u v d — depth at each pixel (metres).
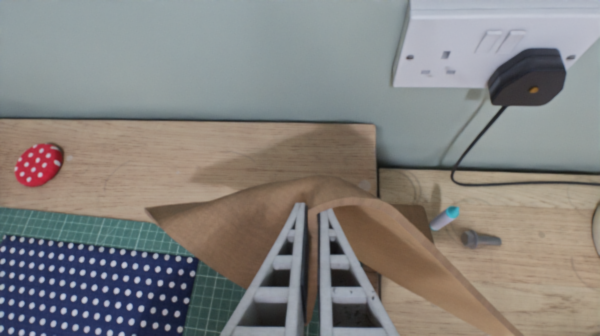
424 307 0.426
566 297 0.412
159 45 0.319
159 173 0.389
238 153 0.389
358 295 0.094
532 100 0.274
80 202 0.384
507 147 0.457
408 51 0.266
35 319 0.330
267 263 0.107
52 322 0.327
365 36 0.287
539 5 0.229
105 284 0.337
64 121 0.437
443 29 0.242
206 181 0.378
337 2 0.257
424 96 0.362
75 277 0.344
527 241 0.445
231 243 0.167
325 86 0.360
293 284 0.099
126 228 0.361
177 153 0.398
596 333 0.393
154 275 0.336
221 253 0.167
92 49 0.331
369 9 0.260
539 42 0.246
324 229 0.120
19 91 0.419
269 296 0.096
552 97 0.268
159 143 0.406
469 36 0.246
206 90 0.385
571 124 0.389
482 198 0.475
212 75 0.357
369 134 0.381
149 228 0.359
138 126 0.420
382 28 0.277
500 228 0.456
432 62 0.276
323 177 0.147
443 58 0.271
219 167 0.384
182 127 0.412
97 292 0.335
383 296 0.436
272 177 0.372
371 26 0.276
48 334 0.323
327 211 0.130
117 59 0.344
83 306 0.330
